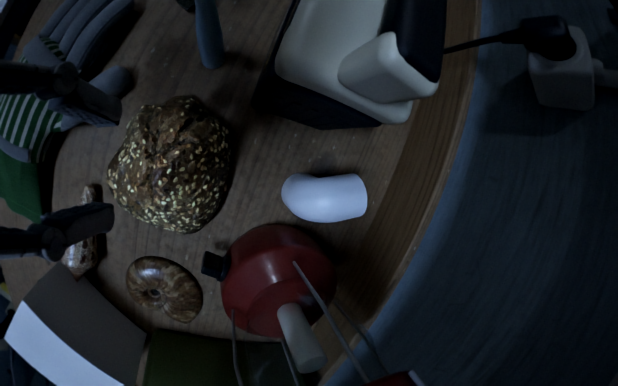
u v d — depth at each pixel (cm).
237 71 15.8
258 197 20.0
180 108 13.4
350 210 16.8
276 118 18.3
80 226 5.2
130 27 10.5
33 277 11.6
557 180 8.6
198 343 20.8
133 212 13.8
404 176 22.7
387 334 19.7
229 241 20.2
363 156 22.5
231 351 22.0
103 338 12.7
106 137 13.2
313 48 7.0
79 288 13.2
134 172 12.4
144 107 12.8
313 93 9.9
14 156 6.2
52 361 7.4
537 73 7.6
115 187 12.7
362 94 7.9
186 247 18.9
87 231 5.6
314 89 8.9
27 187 8.5
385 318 20.9
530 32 5.9
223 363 19.7
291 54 7.0
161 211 13.9
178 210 14.4
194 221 15.7
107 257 15.9
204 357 19.3
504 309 10.5
